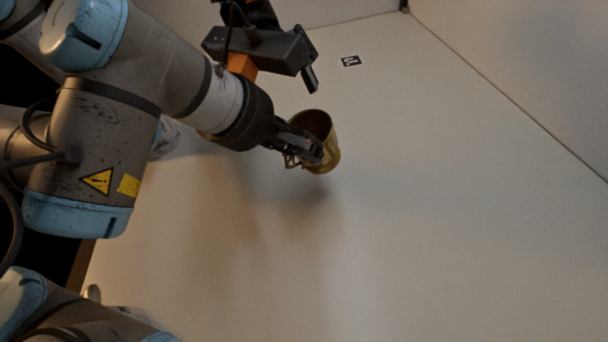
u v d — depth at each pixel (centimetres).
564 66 53.1
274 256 49.6
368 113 70.4
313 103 75.8
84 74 19.3
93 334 24.0
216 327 43.5
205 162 66.8
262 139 32.0
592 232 45.2
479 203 50.9
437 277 43.9
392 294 43.2
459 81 73.7
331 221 52.5
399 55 85.3
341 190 56.7
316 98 77.1
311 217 53.6
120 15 19.1
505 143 58.8
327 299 44.0
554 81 55.6
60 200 18.2
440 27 86.6
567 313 38.8
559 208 48.4
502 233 47.0
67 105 19.1
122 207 20.7
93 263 53.4
